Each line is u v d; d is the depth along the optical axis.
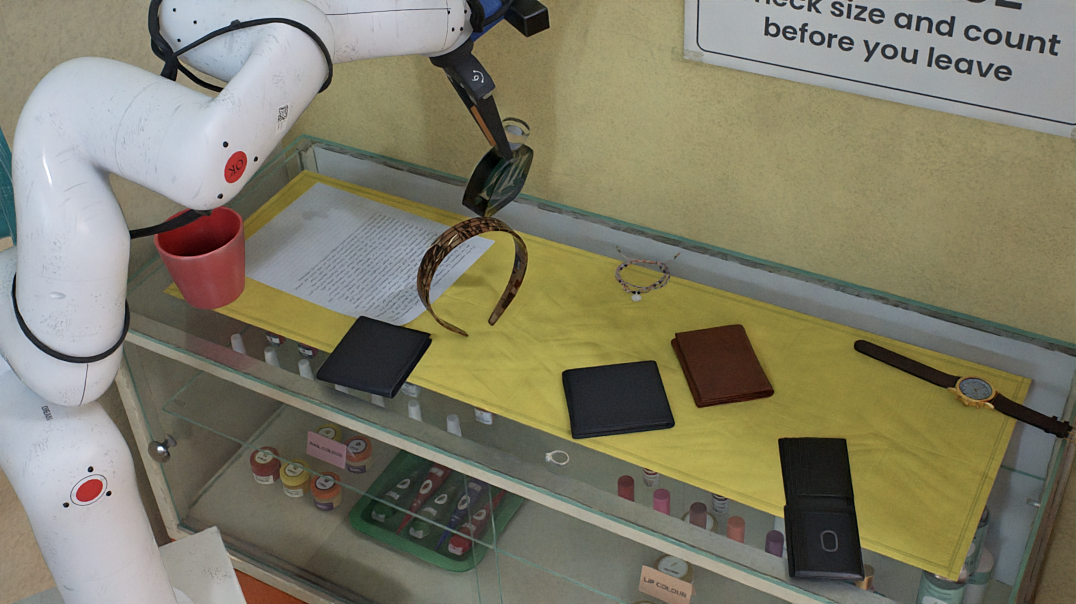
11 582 1.701
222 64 1.018
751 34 1.418
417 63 1.715
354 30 1.152
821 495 1.282
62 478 1.044
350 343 1.509
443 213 1.724
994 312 1.466
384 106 1.795
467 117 1.724
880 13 1.325
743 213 1.573
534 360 1.482
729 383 1.403
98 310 1.002
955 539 1.234
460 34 1.265
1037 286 1.417
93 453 1.055
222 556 1.338
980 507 1.262
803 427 1.365
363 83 1.791
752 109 1.480
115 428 1.094
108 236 0.985
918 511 1.264
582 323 1.526
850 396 1.395
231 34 1.003
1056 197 1.346
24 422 1.069
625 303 1.548
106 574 1.130
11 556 1.688
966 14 1.278
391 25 1.165
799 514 1.266
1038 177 1.343
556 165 1.689
